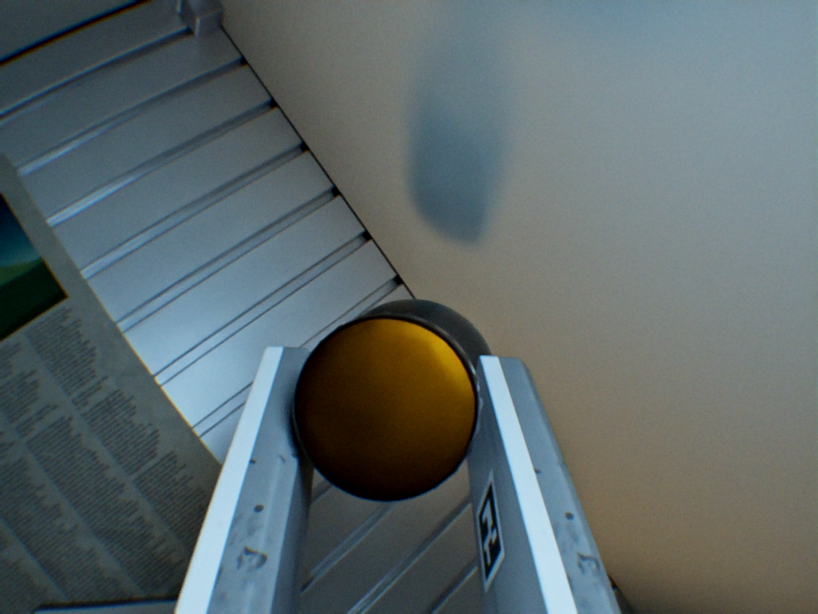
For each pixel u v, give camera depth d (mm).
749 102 188
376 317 68
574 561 57
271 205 453
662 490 378
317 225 467
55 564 339
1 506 331
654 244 264
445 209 380
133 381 385
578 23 223
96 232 391
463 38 276
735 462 304
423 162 366
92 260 386
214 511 60
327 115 421
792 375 241
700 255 246
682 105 210
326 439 66
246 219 442
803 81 168
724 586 384
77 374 369
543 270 340
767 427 271
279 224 465
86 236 387
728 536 348
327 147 451
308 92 421
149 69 427
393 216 438
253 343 427
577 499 68
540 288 353
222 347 416
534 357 405
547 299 354
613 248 286
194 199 426
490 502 79
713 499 339
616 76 225
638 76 217
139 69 424
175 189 421
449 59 292
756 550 332
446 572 459
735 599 382
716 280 247
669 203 243
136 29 427
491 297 401
